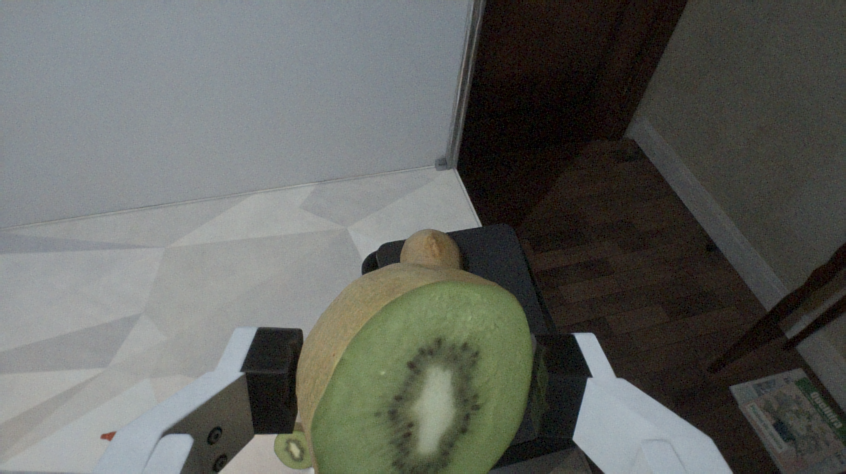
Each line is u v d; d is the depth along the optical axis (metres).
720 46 1.732
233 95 0.776
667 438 0.092
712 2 1.732
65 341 0.727
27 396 0.675
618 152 2.165
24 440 0.640
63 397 0.678
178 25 0.674
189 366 0.720
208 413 0.097
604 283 1.731
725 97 1.749
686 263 1.814
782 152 1.578
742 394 1.505
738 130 1.721
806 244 1.551
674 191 2.043
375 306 0.094
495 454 0.122
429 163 1.009
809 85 1.460
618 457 0.104
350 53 0.778
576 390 0.109
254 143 0.855
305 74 0.784
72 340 0.729
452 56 0.833
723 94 1.755
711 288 1.753
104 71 0.693
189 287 0.800
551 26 1.683
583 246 1.826
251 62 0.744
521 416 0.123
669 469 0.086
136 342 0.736
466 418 0.113
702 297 1.726
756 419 1.454
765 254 1.699
